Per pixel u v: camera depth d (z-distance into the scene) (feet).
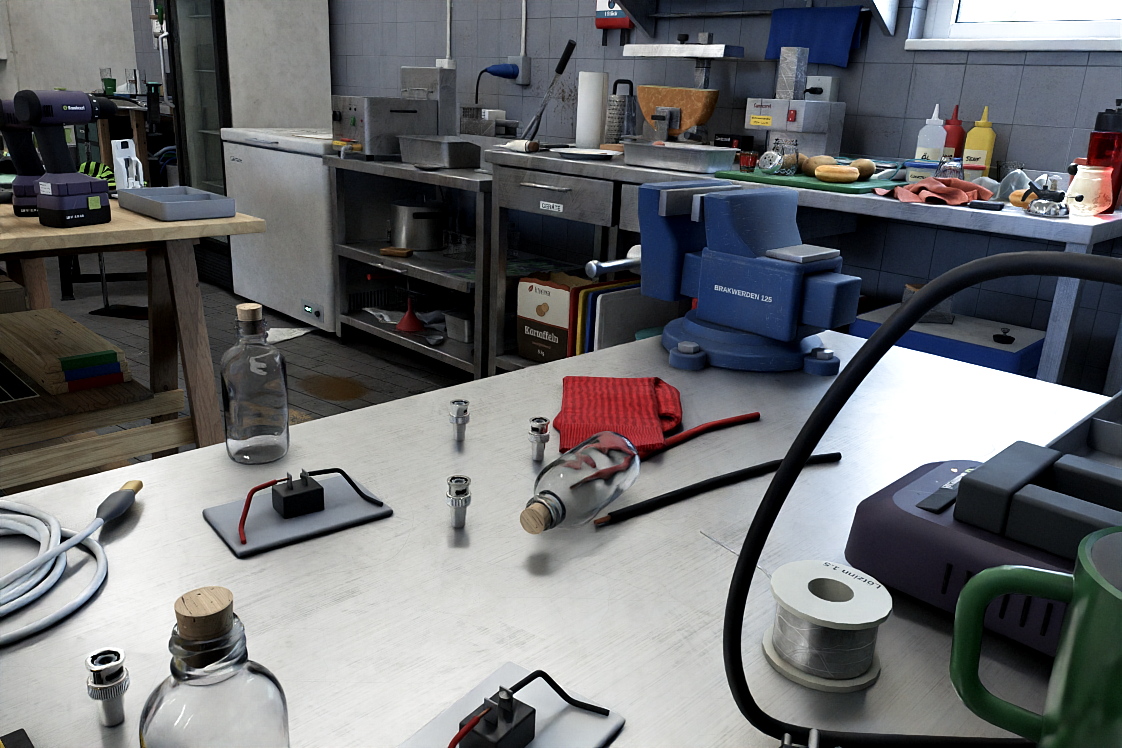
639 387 2.323
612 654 1.287
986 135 7.602
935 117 7.591
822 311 2.562
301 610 1.357
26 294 10.571
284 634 1.297
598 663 1.265
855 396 2.471
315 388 10.718
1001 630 1.339
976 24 8.145
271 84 14.485
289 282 13.185
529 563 1.522
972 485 1.396
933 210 6.156
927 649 1.334
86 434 8.997
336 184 11.822
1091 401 2.524
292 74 14.694
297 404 10.176
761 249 2.649
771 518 0.974
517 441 2.044
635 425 2.096
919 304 0.846
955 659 1.081
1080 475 1.458
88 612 1.327
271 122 14.647
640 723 1.149
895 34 8.411
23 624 1.291
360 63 14.745
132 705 1.138
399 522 1.643
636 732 1.132
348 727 1.117
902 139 8.551
